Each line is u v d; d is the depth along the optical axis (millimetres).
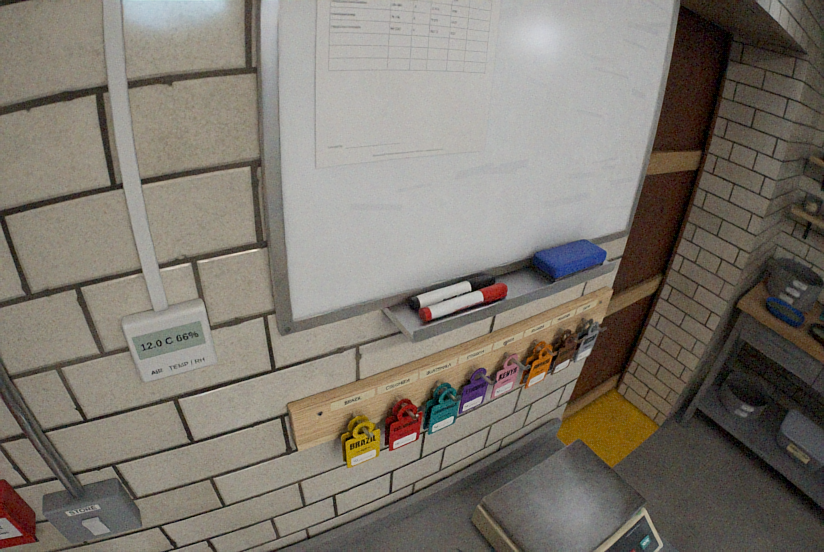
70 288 343
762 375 2143
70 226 321
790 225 1868
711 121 1680
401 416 619
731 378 2140
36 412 368
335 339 553
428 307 530
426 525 856
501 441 981
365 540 815
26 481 389
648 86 629
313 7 336
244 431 546
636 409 2297
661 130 1471
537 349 802
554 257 636
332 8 344
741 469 1854
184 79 322
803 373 1508
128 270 371
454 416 697
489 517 795
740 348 2199
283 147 388
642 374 2244
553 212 642
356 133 419
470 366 706
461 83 451
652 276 2030
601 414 2268
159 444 480
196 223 389
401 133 445
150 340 392
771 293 1815
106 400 414
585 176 644
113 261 358
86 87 279
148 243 360
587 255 650
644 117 661
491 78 467
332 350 559
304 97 375
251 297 460
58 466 387
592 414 2269
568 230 686
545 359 771
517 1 433
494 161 531
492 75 466
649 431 2146
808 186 1727
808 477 1532
